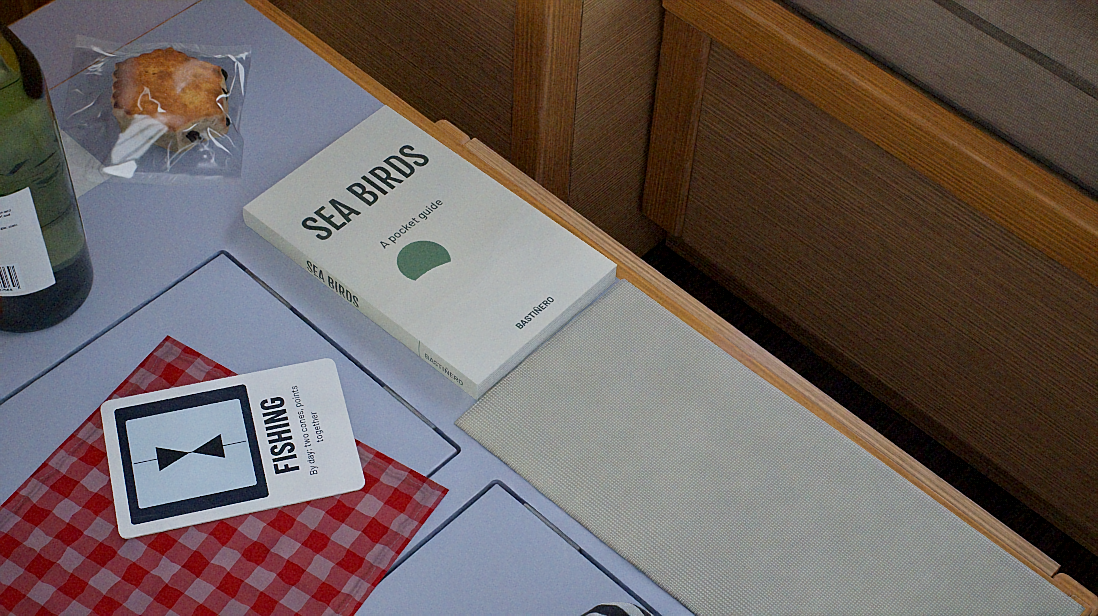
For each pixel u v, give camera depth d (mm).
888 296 1327
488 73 1310
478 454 963
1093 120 1114
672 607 908
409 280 1018
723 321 1058
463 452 963
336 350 1003
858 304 1358
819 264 1365
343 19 1418
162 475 943
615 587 914
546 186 1350
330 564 915
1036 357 1248
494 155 1137
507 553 925
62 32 1157
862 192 1280
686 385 995
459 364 982
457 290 1015
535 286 1019
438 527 935
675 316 1025
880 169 1253
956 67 1172
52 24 1161
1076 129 1127
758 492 952
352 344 1007
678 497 948
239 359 997
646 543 930
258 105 1123
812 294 1393
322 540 924
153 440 957
